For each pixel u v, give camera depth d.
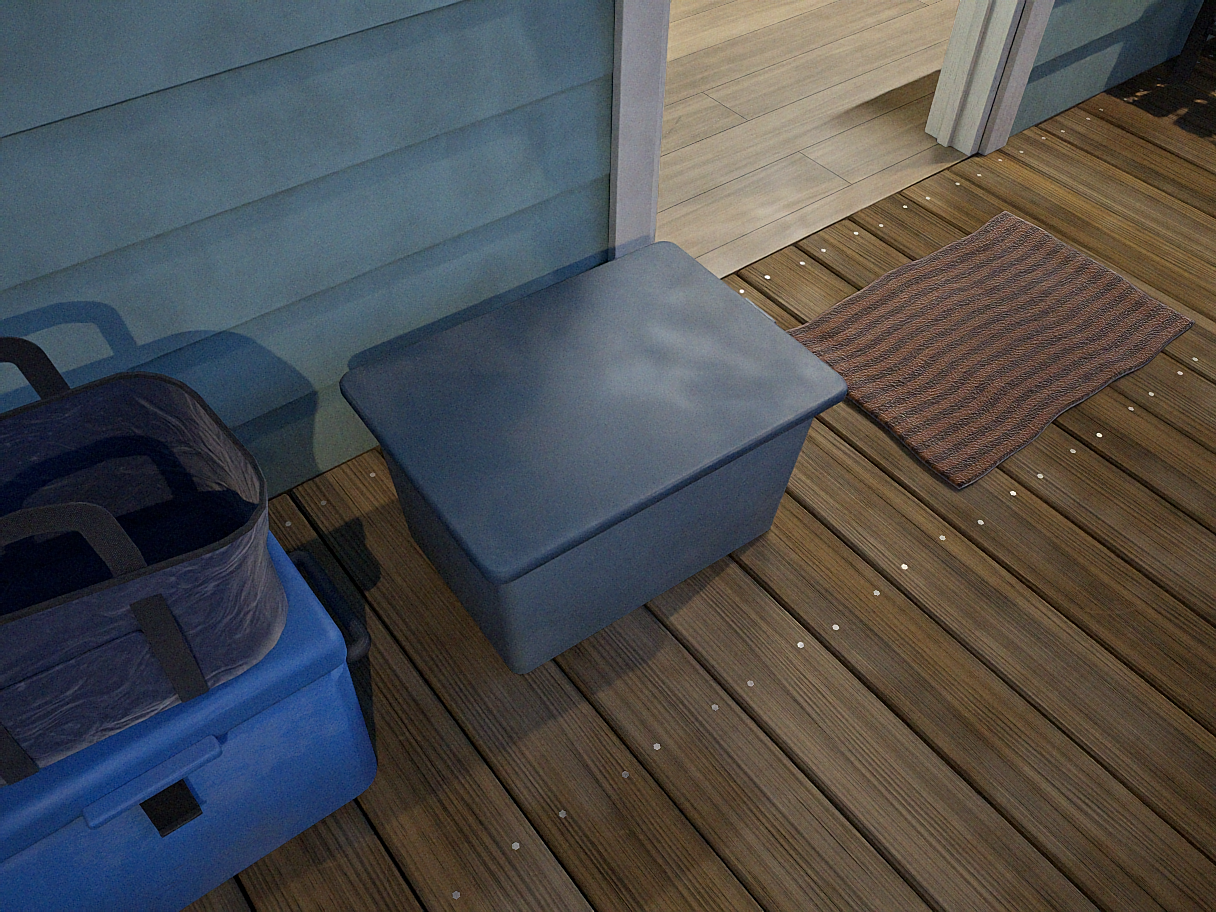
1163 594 1.398
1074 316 1.782
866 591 1.392
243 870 1.125
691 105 2.253
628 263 1.400
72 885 0.945
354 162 1.232
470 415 1.200
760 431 1.191
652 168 1.534
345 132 1.203
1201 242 1.947
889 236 1.941
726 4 2.594
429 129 1.270
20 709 0.811
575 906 1.107
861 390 1.640
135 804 0.898
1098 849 1.160
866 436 1.588
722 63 2.384
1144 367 1.707
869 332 1.742
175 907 1.077
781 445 1.282
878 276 1.857
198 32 1.033
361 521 1.456
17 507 0.954
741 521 1.371
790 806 1.187
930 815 1.182
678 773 1.211
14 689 0.795
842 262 1.883
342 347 1.399
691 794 1.194
